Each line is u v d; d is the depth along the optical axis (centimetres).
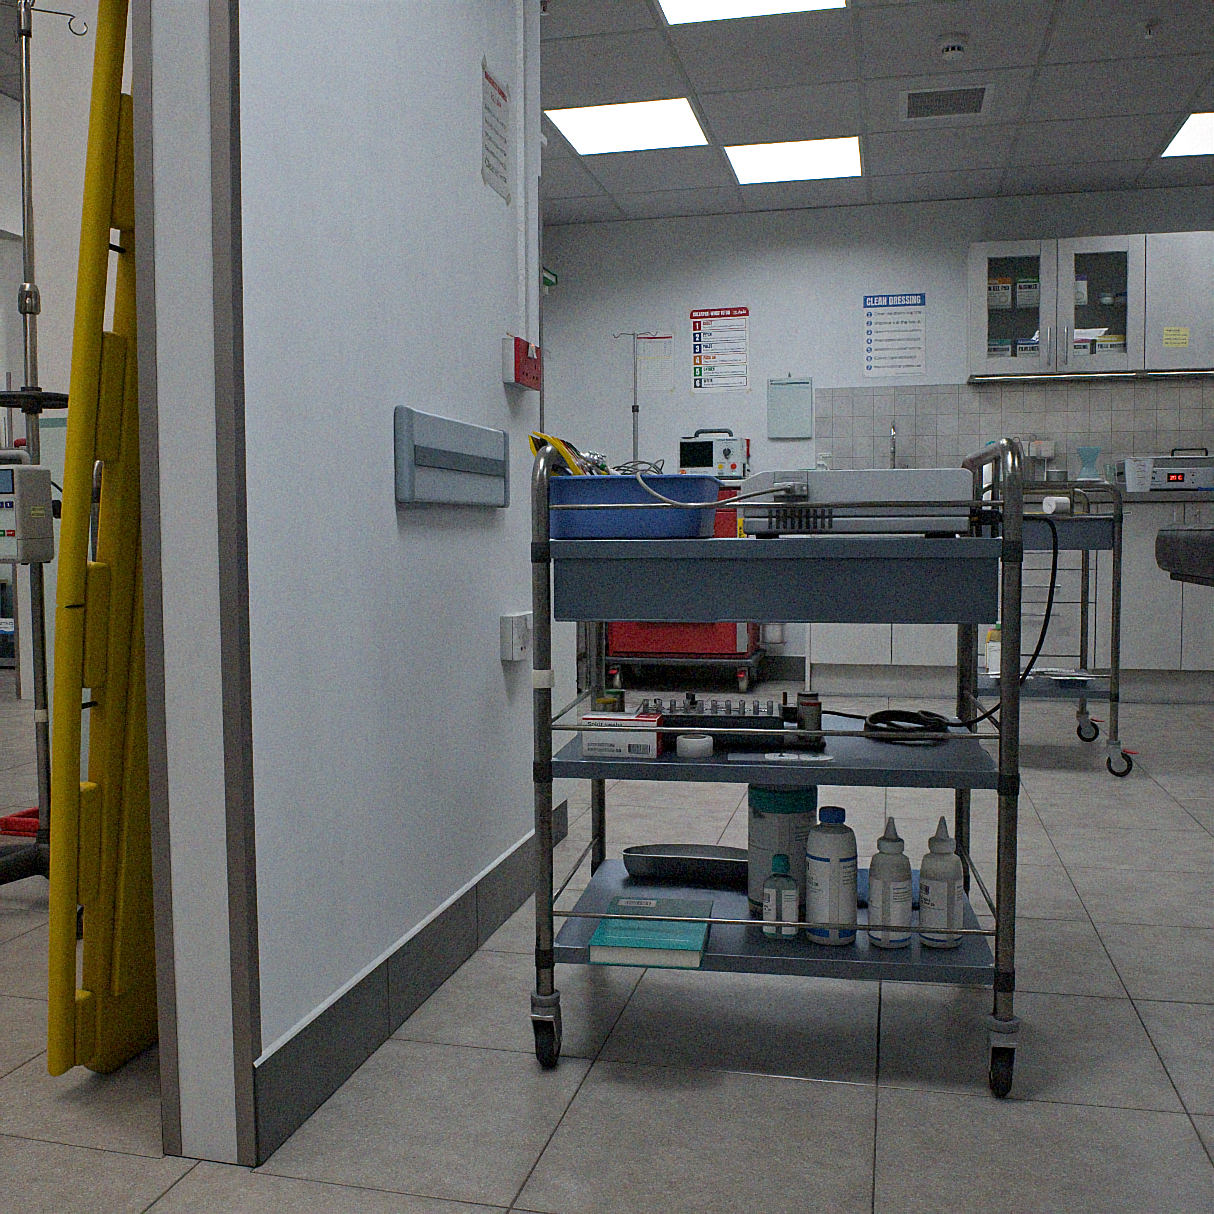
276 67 144.5
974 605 155.5
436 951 197.1
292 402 149.7
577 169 524.9
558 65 406.4
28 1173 139.5
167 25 135.4
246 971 139.9
